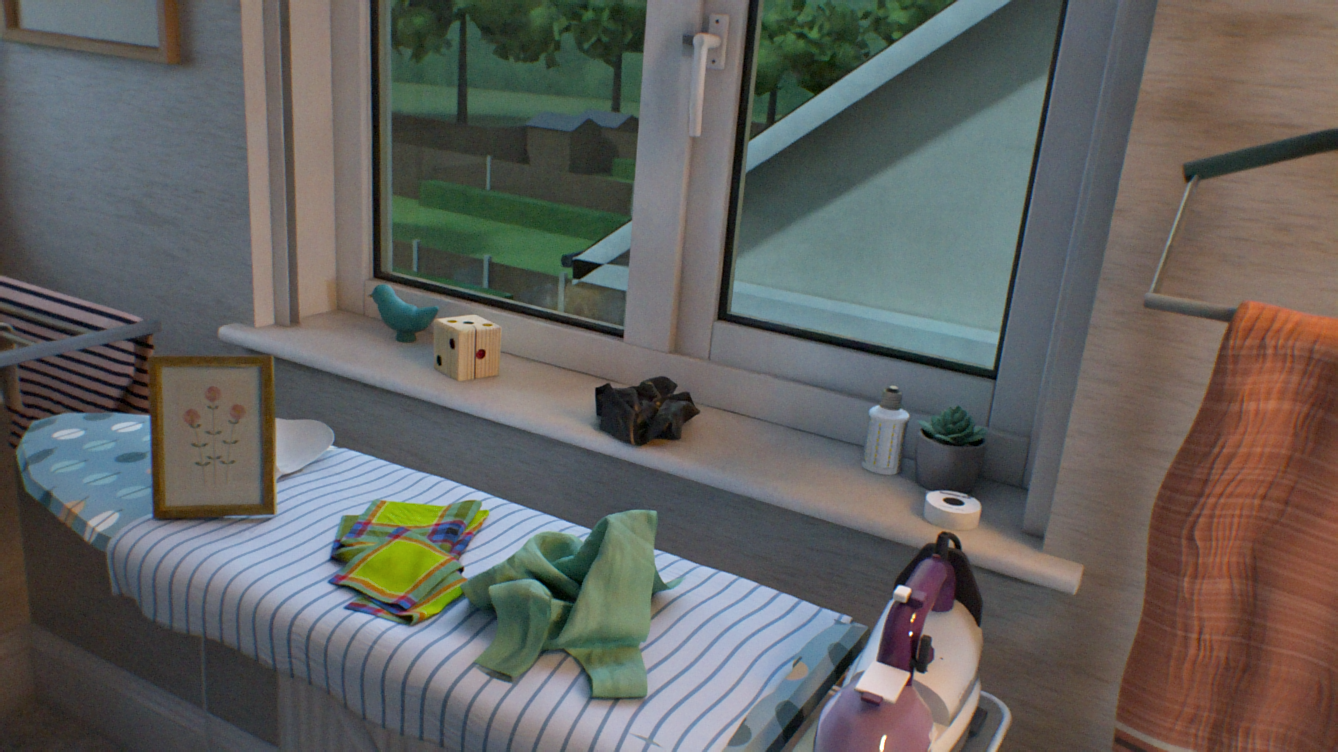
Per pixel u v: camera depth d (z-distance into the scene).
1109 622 1.254
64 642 2.363
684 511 1.506
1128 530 1.220
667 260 1.629
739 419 1.612
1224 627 0.906
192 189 1.841
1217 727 0.927
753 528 1.457
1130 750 0.972
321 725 1.857
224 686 2.126
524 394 1.642
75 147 1.965
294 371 1.825
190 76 1.780
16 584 2.369
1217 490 0.879
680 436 1.510
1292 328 0.833
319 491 1.395
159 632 2.191
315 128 1.862
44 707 2.430
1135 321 1.166
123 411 1.951
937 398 1.494
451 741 1.046
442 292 1.890
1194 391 1.154
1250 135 1.076
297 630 1.127
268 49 1.737
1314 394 0.841
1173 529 0.906
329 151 1.898
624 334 1.698
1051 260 1.380
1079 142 1.333
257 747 2.107
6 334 1.729
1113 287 1.169
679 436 1.507
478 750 1.028
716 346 1.644
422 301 1.886
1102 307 1.179
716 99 1.551
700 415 1.615
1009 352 1.432
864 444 1.471
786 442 1.539
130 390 1.920
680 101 1.558
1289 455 0.855
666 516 1.523
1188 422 1.164
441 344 1.692
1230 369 0.856
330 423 1.813
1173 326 1.149
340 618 1.123
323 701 1.844
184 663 2.173
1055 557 1.265
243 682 2.093
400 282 1.932
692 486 1.490
